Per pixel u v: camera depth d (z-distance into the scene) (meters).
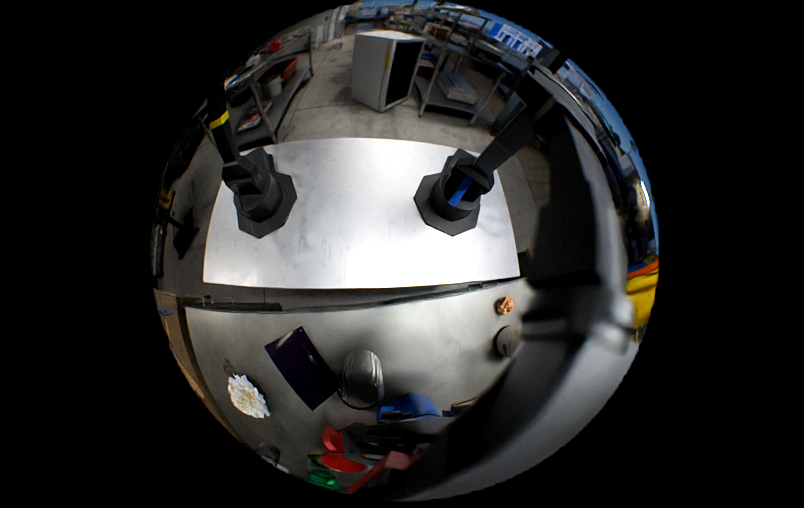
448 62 2.328
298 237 0.413
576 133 0.055
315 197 0.444
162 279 0.575
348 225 0.446
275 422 0.190
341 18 1.484
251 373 0.214
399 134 1.485
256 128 0.984
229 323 0.227
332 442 0.177
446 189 0.431
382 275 0.436
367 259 0.437
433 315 0.314
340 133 1.371
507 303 0.317
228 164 0.228
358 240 0.443
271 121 1.025
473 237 0.511
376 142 0.522
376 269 0.437
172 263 0.717
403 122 1.537
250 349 0.228
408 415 0.166
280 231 0.406
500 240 0.530
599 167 0.054
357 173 0.483
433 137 1.558
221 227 0.363
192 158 0.944
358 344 0.278
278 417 0.198
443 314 0.318
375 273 0.434
